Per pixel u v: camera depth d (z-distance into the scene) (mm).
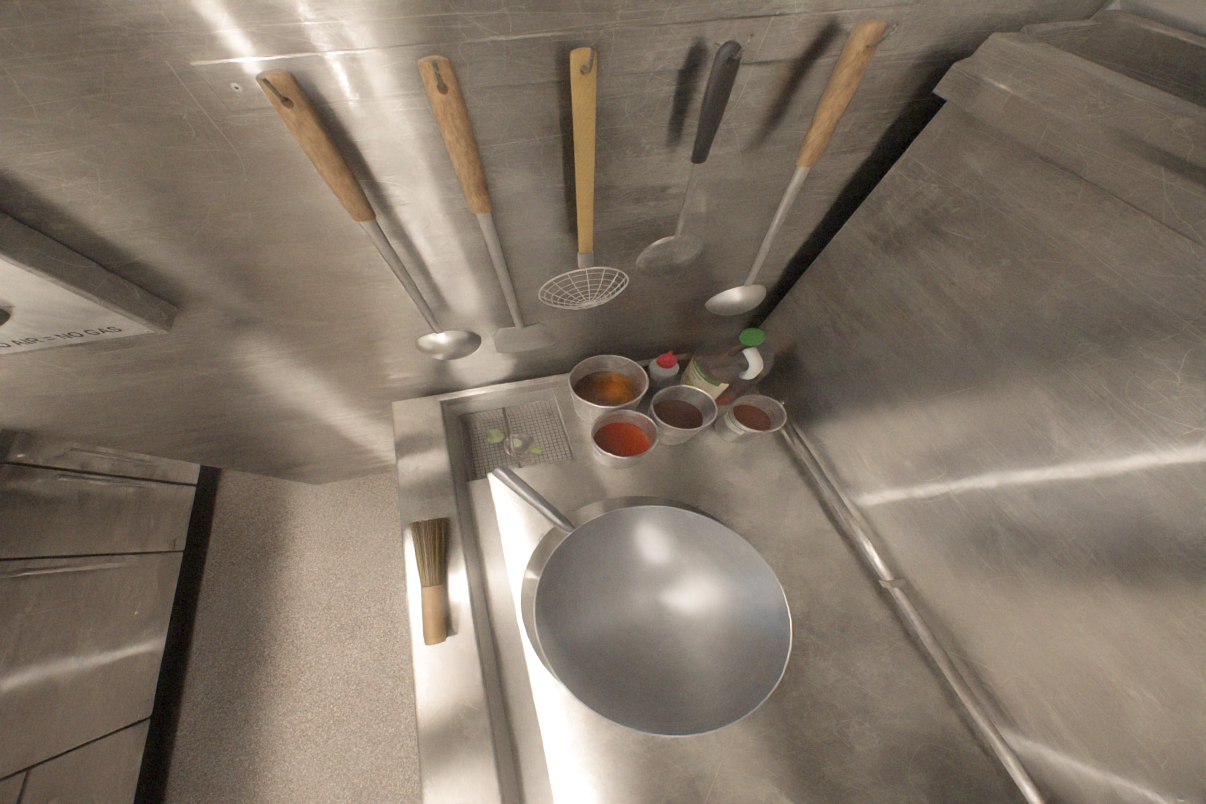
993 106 395
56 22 278
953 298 514
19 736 877
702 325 939
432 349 630
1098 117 342
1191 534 375
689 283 755
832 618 750
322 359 753
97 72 306
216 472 1689
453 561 763
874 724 668
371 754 1209
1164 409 368
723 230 629
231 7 288
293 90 312
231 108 342
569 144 439
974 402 529
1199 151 301
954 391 550
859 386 711
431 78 322
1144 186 321
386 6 303
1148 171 317
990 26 408
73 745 954
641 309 812
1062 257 403
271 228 465
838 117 421
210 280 521
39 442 1067
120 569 1158
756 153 501
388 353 780
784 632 639
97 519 1141
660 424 810
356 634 1374
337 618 1400
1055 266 410
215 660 1337
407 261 558
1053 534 486
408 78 347
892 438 676
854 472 791
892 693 690
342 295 597
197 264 493
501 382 1023
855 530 800
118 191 393
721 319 928
